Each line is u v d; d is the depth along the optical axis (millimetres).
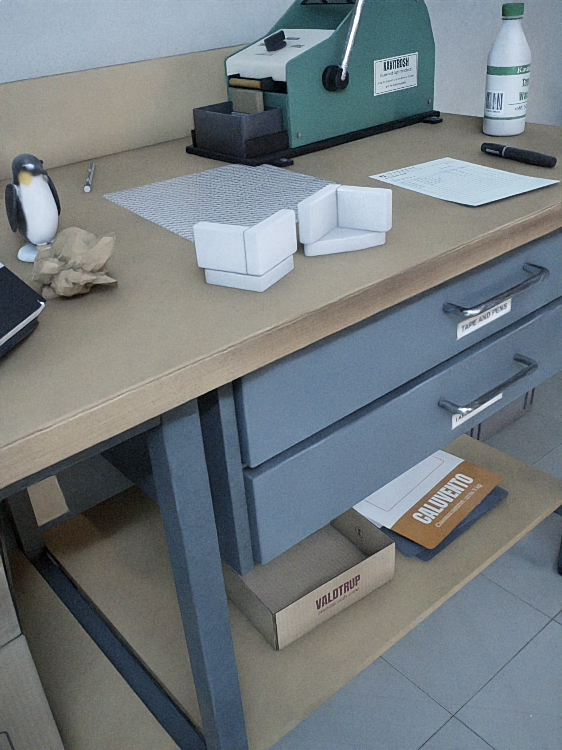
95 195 1059
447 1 1733
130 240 873
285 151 1160
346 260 766
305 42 1170
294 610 1150
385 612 1223
